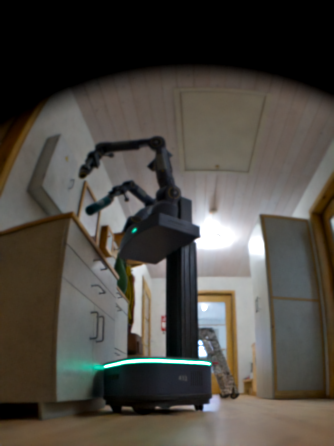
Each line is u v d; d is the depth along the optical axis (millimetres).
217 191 2906
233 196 3000
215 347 3250
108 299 1656
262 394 3342
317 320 2865
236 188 2824
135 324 4454
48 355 1011
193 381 1414
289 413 1245
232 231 3927
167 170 1245
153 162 1522
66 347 1099
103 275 1529
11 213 1072
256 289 3407
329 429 710
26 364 1013
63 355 1073
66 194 1453
